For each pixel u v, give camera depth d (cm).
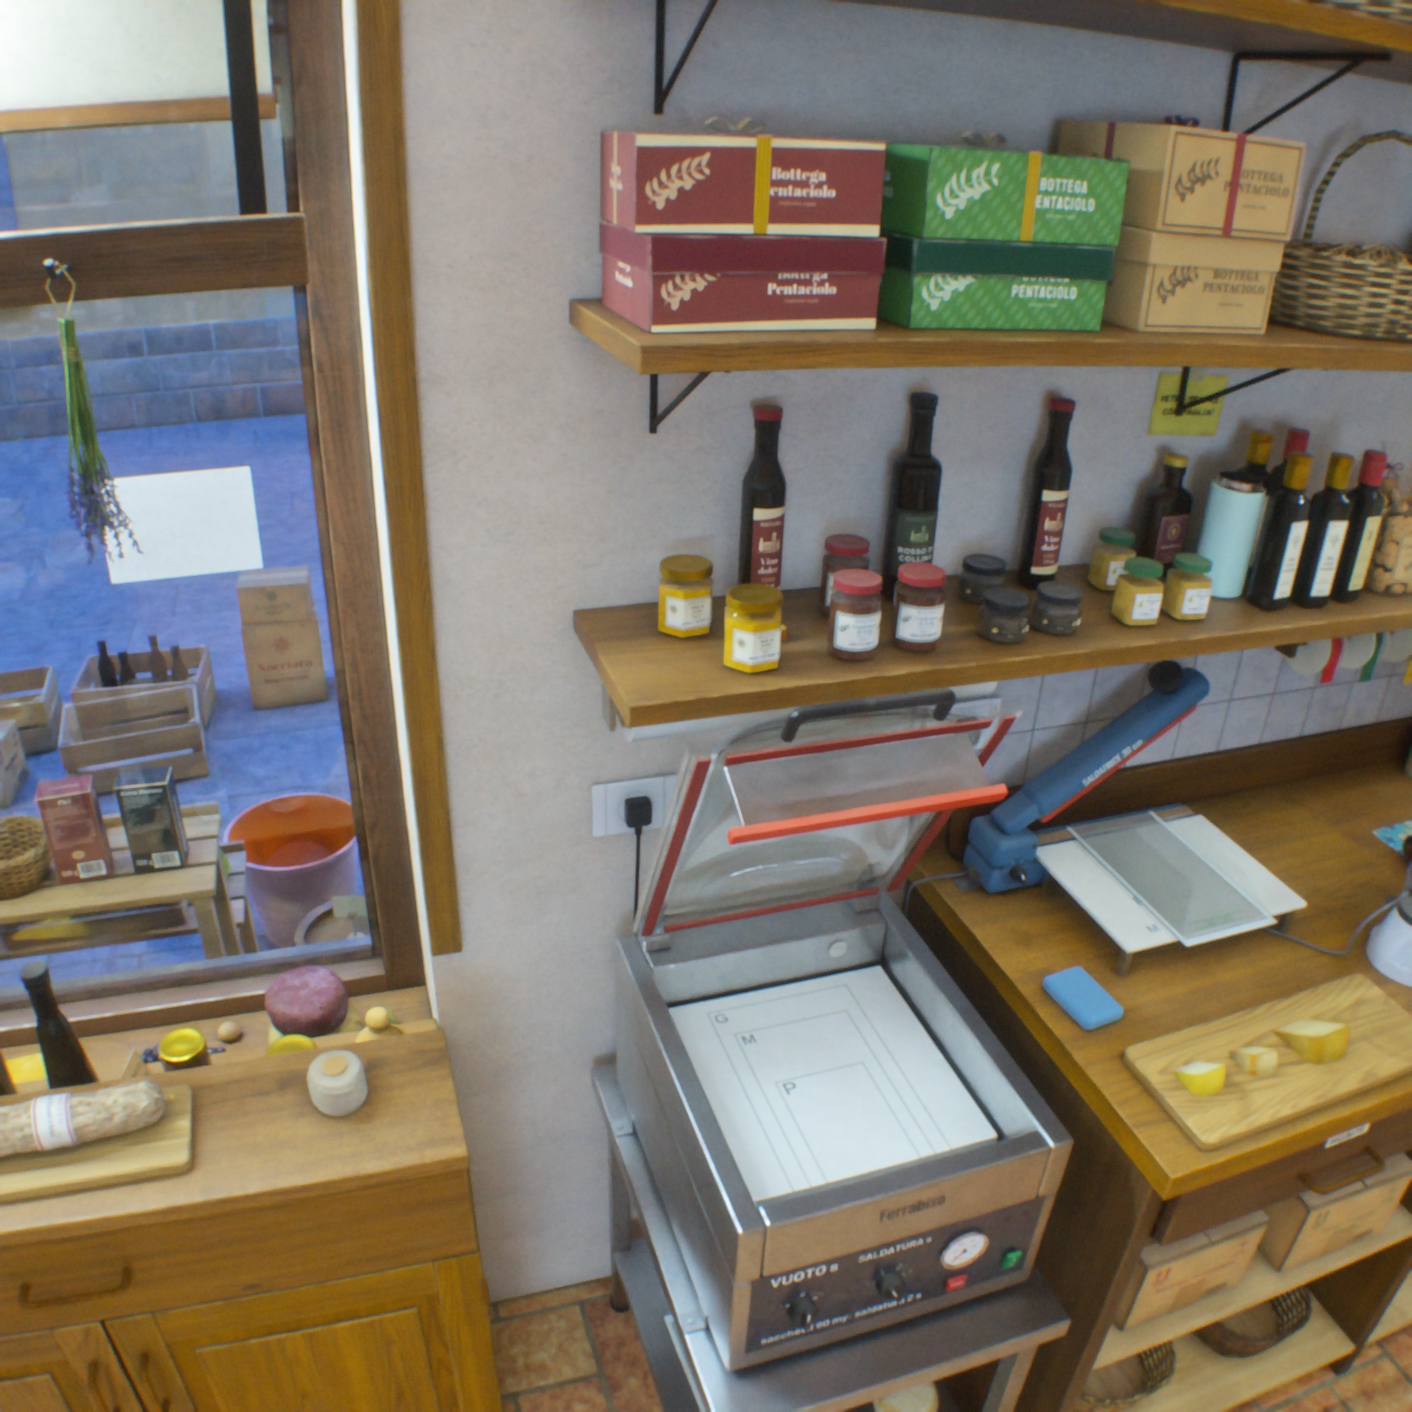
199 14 119.7
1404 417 172.2
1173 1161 124.5
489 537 136.3
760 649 127.2
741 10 116.7
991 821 169.8
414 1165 127.6
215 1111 132.5
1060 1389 150.8
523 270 123.1
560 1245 200.3
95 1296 119.6
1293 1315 183.4
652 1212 152.9
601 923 168.4
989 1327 137.2
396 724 173.6
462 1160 129.4
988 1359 135.8
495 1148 183.6
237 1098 134.7
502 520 135.8
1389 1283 174.7
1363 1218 161.5
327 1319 138.8
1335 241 152.9
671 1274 144.1
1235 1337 175.6
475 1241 138.6
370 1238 132.8
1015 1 108.1
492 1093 177.7
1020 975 153.5
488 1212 190.5
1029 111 131.3
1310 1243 159.7
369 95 108.5
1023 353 112.9
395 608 134.9
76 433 111.8
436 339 123.7
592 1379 189.5
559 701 149.4
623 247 110.2
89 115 120.0
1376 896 169.9
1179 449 161.2
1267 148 115.4
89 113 119.9
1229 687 185.2
